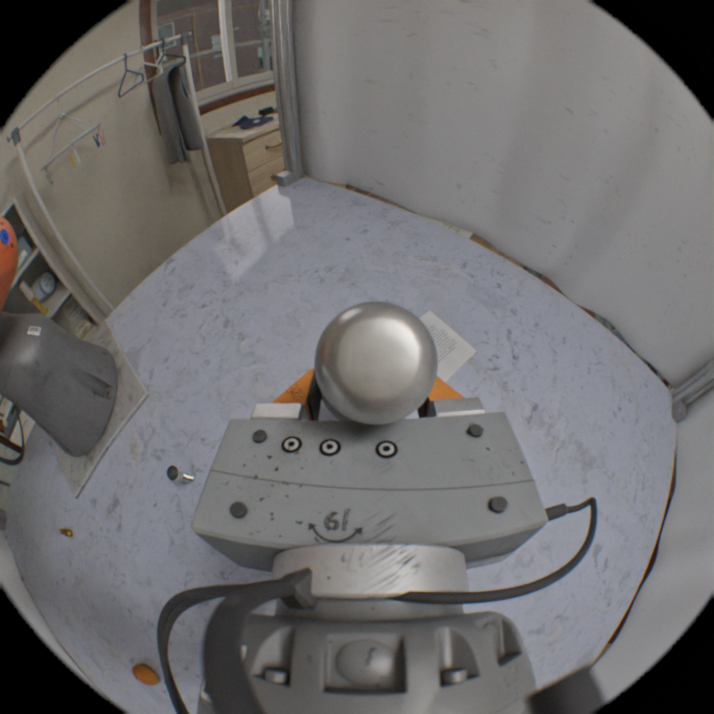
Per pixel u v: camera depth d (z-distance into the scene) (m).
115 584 0.221
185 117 0.720
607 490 0.318
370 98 0.454
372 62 0.366
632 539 0.258
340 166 0.666
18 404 0.185
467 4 0.145
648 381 0.419
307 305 0.490
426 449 0.101
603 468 0.339
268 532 0.075
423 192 0.584
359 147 0.591
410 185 0.589
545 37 0.137
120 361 0.418
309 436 0.109
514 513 0.075
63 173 0.502
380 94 0.433
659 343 0.388
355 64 0.385
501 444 0.099
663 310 0.342
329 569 0.060
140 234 1.145
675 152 0.120
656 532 0.246
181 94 0.607
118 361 0.418
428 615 0.050
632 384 0.416
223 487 0.089
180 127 0.797
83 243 0.835
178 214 1.300
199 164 1.202
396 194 0.639
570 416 0.390
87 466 0.312
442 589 0.056
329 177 0.707
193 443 0.366
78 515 0.268
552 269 0.527
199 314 0.482
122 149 0.729
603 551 0.263
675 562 0.145
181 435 0.371
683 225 0.207
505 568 0.281
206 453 0.360
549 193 0.399
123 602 0.206
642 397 0.400
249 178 1.162
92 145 0.557
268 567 0.093
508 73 0.255
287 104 0.507
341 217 0.625
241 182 1.213
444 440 0.104
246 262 0.549
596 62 0.111
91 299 1.034
